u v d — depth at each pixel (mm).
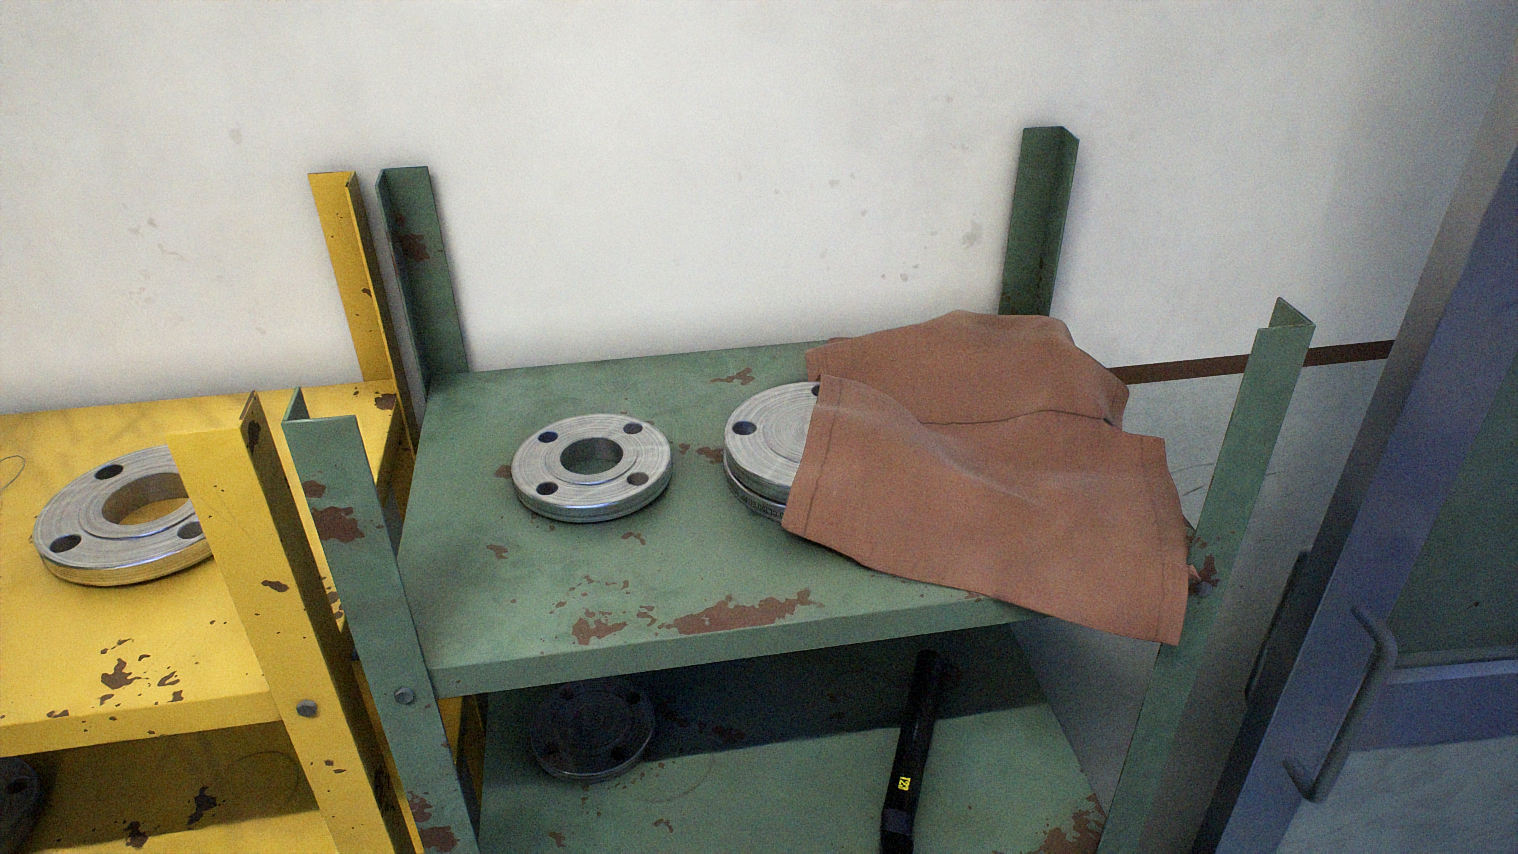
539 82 834
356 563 592
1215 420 1174
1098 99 926
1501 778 1129
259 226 861
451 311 920
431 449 854
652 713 1053
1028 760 1022
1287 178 1008
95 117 792
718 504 792
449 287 907
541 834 956
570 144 867
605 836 954
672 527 769
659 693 1095
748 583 719
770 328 1003
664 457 808
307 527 771
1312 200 1027
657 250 935
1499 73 982
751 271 964
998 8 864
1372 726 1025
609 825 964
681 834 955
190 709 638
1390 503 849
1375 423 825
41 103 780
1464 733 1049
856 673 1117
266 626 607
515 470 795
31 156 800
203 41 775
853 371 899
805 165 914
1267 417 651
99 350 898
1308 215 1037
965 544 748
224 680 647
